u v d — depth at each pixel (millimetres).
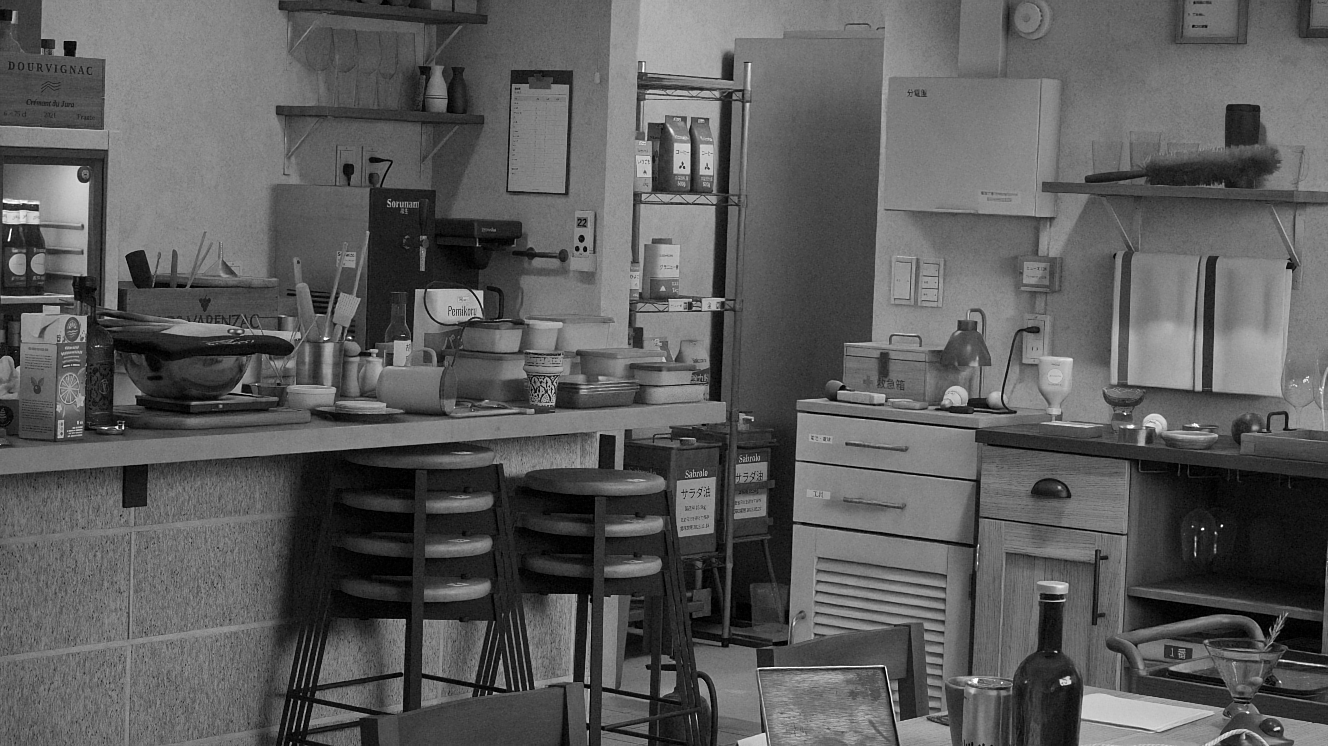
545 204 7953
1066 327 6917
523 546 5656
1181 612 6575
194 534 5158
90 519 4969
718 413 5787
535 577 5664
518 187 8000
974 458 6657
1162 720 3993
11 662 4858
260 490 5276
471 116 8041
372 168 8024
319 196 7602
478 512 5287
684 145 8651
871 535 6846
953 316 7120
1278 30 6542
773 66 9222
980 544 6581
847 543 6891
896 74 7204
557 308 7937
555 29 7910
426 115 7900
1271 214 6416
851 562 6903
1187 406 6718
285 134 7763
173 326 5462
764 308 9275
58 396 4524
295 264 5544
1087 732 3914
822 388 9139
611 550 5676
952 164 6986
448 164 8179
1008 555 6544
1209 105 6658
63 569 4930
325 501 5407
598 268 7839
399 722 3429
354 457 5185
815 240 9139
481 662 5657
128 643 5058
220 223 7610
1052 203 6904
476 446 5335
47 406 4530
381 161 7993
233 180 7634
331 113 7619
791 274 9203
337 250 7566
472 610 5299
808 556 6965
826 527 6952
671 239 8925
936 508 6727
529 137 7970
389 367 5274
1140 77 6770
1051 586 3307
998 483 6546
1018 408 6964
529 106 7967
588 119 7845
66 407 4542
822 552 6939
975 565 6583
